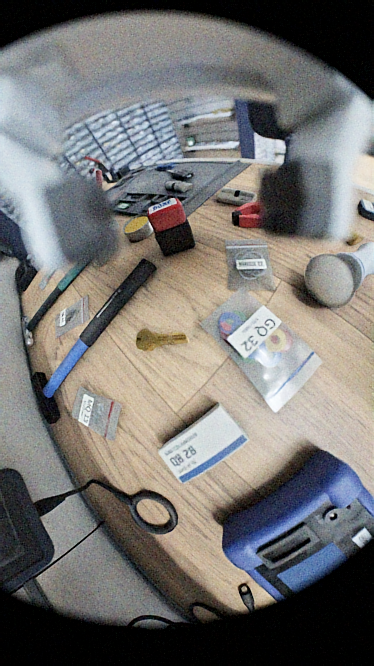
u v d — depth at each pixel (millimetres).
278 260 147
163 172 357
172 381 151
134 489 117
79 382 198
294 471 73
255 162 233
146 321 190
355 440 56
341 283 77
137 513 101
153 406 149
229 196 202
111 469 135
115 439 149
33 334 301
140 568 65
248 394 118
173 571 56
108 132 832
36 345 280
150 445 133
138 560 72
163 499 100
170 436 130
